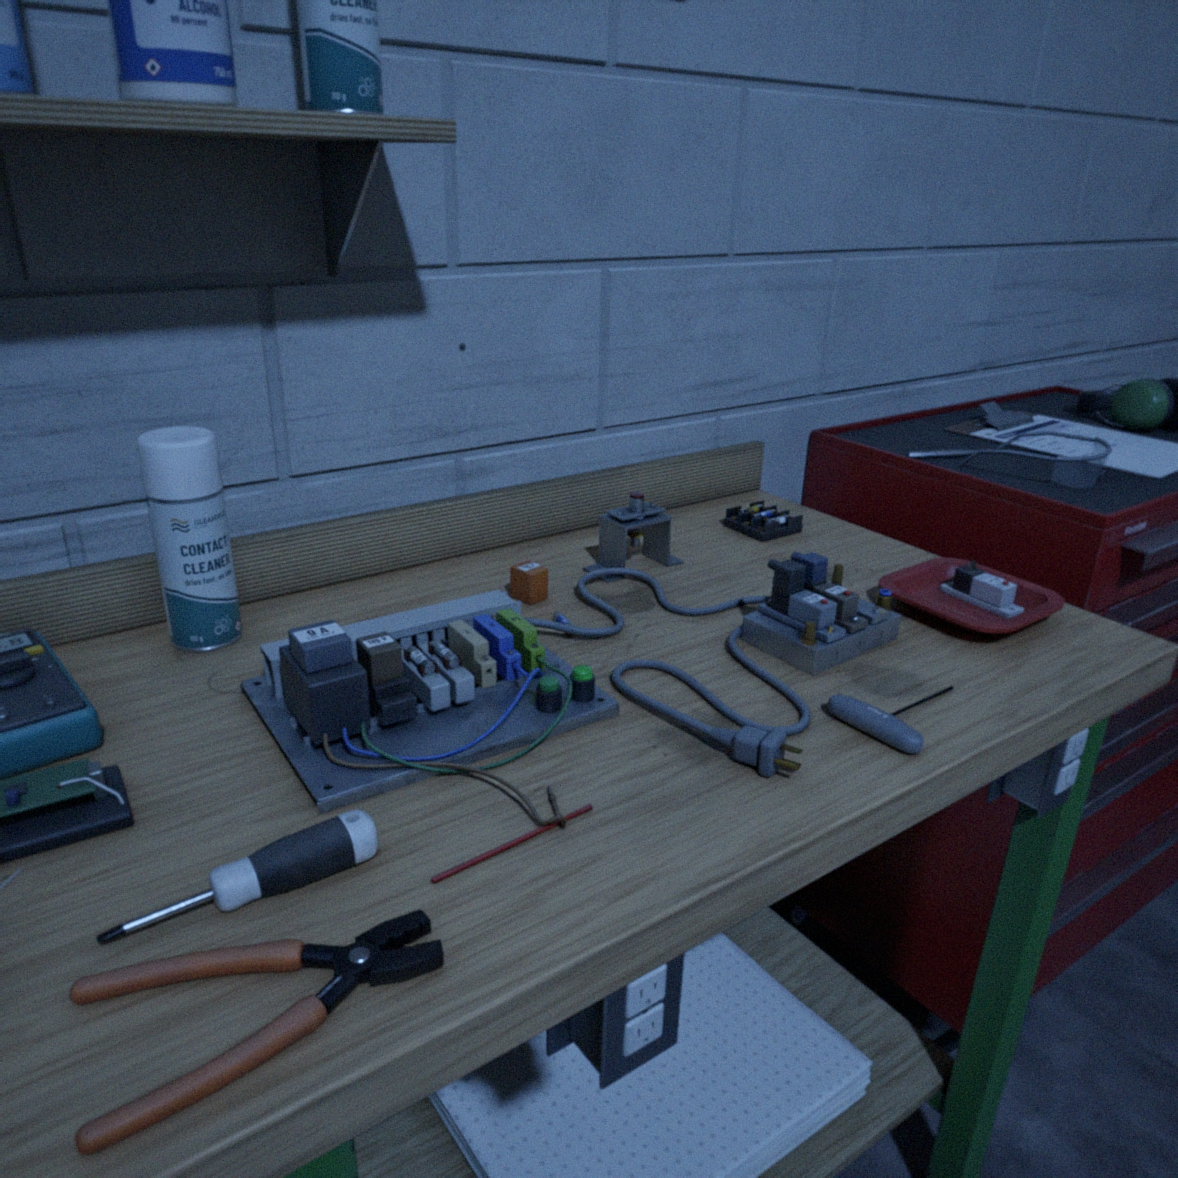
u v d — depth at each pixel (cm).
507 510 114.4
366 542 104.8
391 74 91.2
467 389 107.7
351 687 71.7
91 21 76.8
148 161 82.0
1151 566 113.5
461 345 105.4
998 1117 147.2
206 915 58.3
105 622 91.3
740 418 134.9
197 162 84.2
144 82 70.7
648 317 119.3
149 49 69.6
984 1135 126.9
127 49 70.1
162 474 82.2
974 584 102.1
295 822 66.7
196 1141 44.9
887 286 143.3
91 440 86.9
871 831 71.3
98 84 78.1
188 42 70.1
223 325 90.2
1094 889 143.7
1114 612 118.6
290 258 91.6
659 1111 116.6
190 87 71.2
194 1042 49.9
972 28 135.1
